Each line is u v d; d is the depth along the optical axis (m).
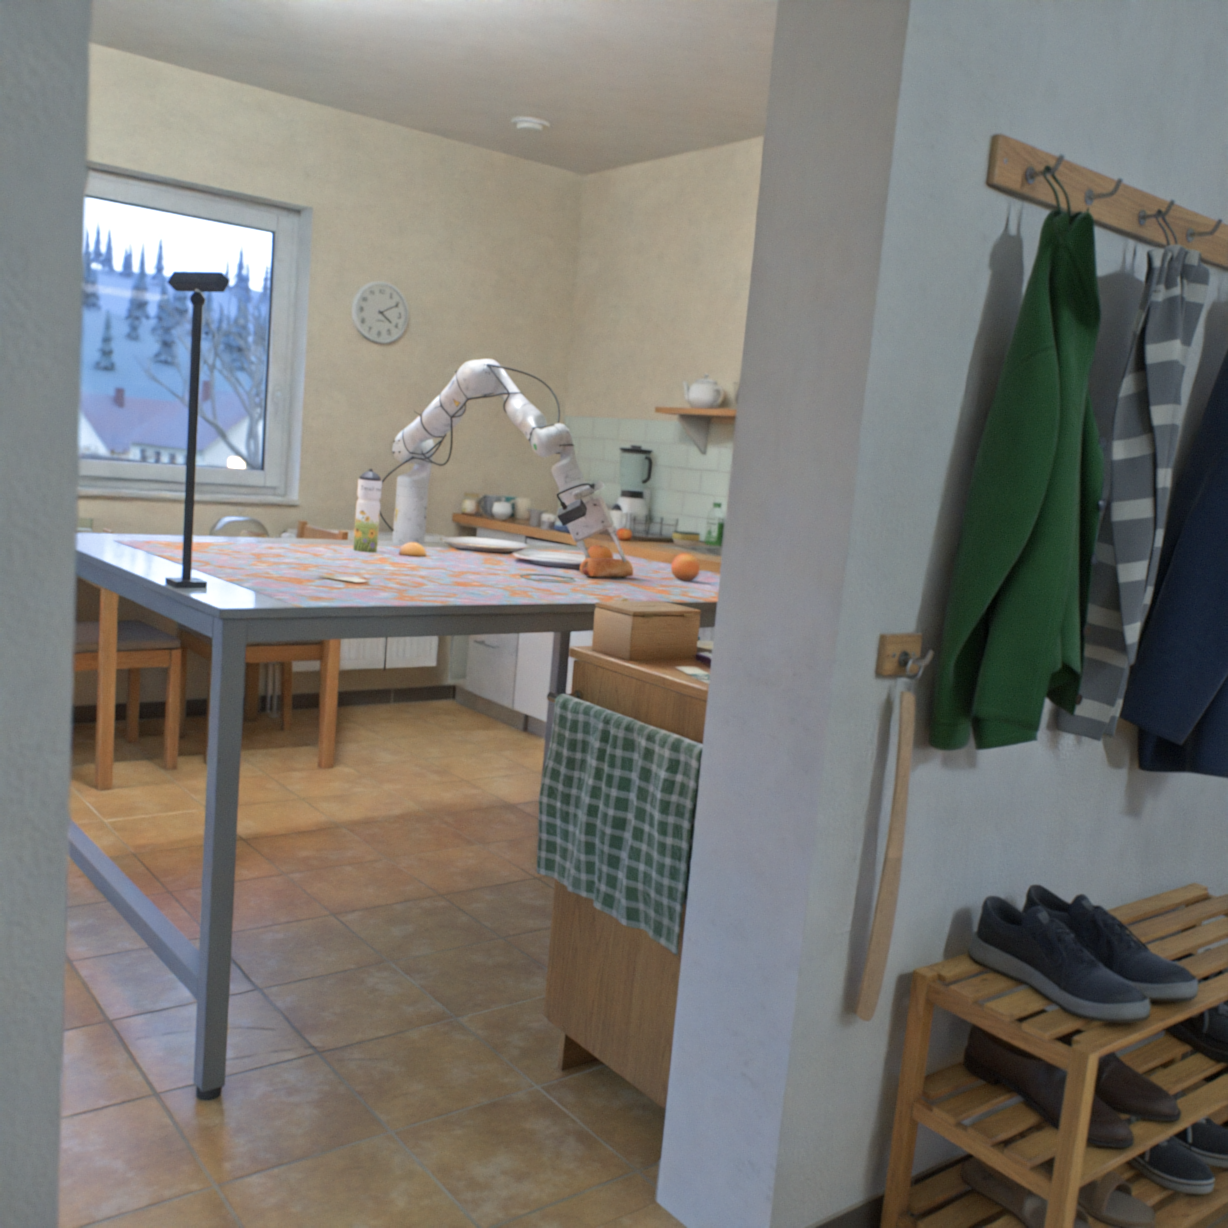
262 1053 2.347
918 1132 1.987
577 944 2.334
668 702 2.107
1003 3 1.663
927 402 1.700
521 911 3.182
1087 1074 1.624
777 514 1.750
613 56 3.948
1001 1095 1.876
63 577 1.030
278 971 2.705
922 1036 1.847
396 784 4.237
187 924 2.912
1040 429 1.647
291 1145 2.056
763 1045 1.787
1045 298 1.668
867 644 1.705
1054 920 1.824
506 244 5.484
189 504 2.230
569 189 5.643
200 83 4.561
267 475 5.069
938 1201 1.924
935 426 1.720
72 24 0.967
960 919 1.962
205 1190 1.917
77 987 2.547
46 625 1.028
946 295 1.688
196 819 3.679
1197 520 2.066
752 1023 1.805
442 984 2.714
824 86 1.668
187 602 2.143
